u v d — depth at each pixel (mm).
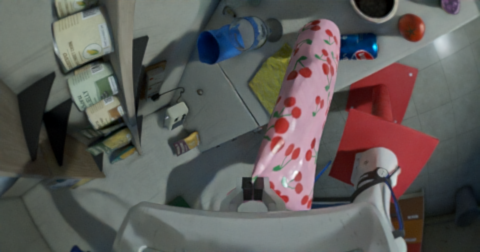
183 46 702
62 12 136
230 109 812
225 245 85
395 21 234
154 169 1148
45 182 630
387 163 391
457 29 328
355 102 1108
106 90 262
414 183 916
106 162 965
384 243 62
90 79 231
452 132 569
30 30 136
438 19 149
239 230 94
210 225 98
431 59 569
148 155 1156
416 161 350
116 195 932
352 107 1134
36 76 231
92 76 234
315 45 194
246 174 1555
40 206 540
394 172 359
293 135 161
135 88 412
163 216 103
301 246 80
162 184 1143
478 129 362
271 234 90
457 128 528
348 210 96
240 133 850
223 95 797
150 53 586
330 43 199
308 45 197
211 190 1330
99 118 333
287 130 157
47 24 169
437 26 159
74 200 736
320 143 1526
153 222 97
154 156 1179
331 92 206
